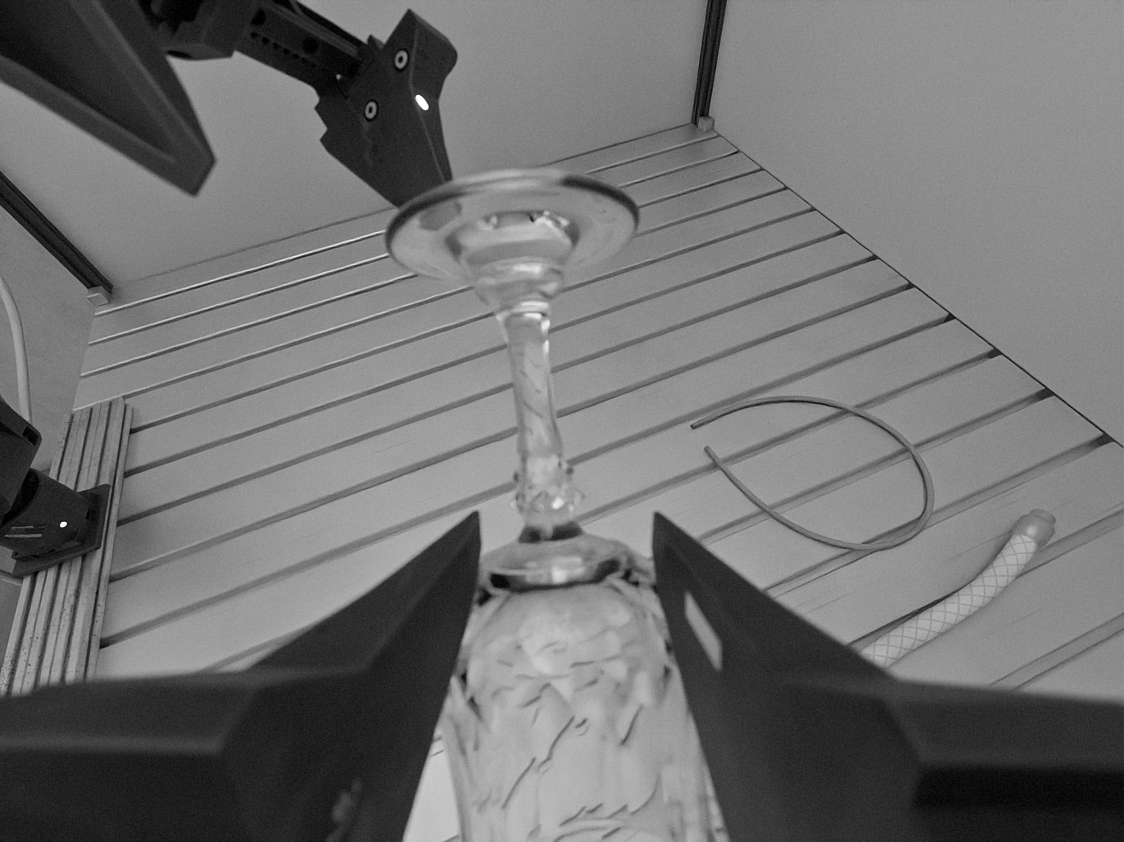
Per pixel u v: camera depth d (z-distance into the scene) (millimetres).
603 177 794
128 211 666
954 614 378
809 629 76
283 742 52
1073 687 360
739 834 79
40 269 1207
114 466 522
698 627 90
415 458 516
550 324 613
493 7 648
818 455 483
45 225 631
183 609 447
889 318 577
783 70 677
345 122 200
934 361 537
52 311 1286
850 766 52
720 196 741
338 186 739
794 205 714
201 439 552
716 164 791
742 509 457
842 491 460
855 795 51
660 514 120
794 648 72
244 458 532
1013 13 432
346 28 610
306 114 659
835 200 670
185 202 683
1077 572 405
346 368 597
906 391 532
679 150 824
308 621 429
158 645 427
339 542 469
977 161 496
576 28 700
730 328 587
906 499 451
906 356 544
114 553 480
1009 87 452
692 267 654
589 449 506
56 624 423
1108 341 448
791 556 429
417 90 185
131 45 95
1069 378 486
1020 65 439
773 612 80
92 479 507
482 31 663
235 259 742
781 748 65
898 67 536
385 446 528
